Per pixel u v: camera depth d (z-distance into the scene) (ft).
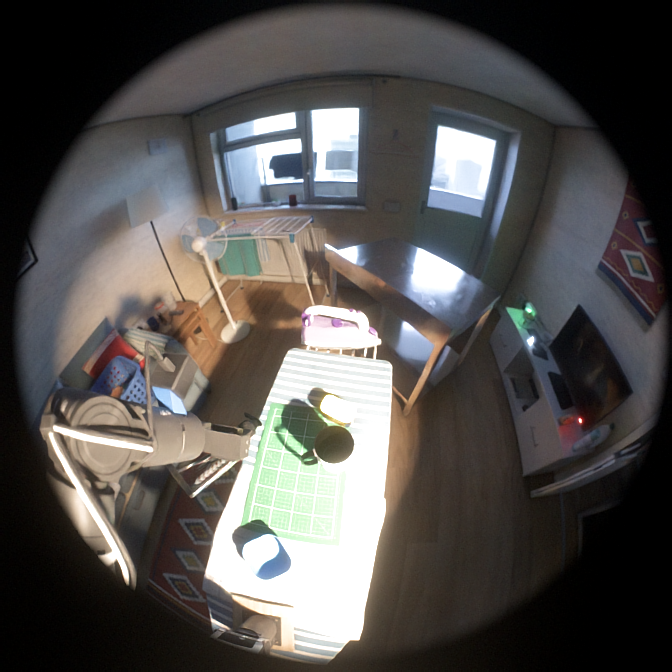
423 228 7.330
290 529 1.220
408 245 5.301
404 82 3.430
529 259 5.688
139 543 1.914
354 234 7.191
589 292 3.115
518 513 2.828
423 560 2.566
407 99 3.807
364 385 2.187
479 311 3.369
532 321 4.832
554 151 3.231
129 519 1.966
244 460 1.609
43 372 1.867
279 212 6.998
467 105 3.453
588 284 3.135
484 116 3.521
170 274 6.108
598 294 2.813
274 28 1.165
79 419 0.202
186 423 0.578
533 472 3.162
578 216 3.127
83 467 0.175
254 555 1.022
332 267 4.931
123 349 3.547
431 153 5.370
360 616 0.703
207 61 1.609
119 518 1.744
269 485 1.464
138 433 0.359
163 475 3.212
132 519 2.032
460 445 4.252
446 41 1.281
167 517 2.782
